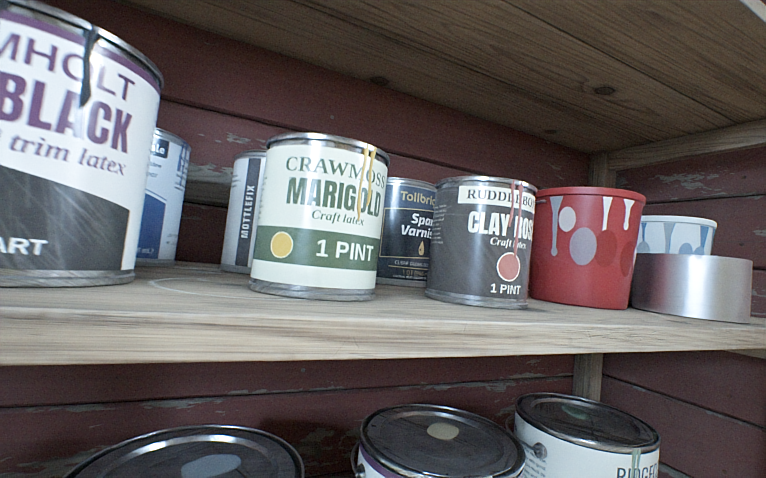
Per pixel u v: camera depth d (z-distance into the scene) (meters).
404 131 0.615
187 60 0.478
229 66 0.500
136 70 0.196
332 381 0.559
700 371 0.661
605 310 0.377
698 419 0.655
